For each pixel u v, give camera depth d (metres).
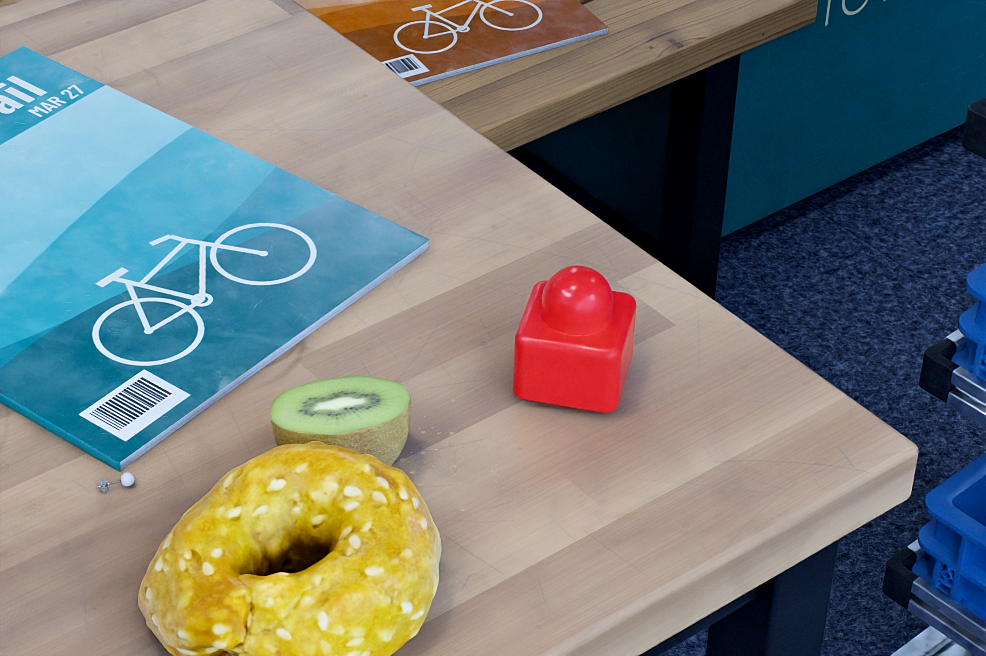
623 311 1.017
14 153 1.162
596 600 0.929
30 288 1.074
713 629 1.088
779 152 2.341
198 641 0.872
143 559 0.941
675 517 0.969
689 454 1.001
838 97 2.358
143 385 1.021
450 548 0.951
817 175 2.405
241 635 0.869
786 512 0.974
